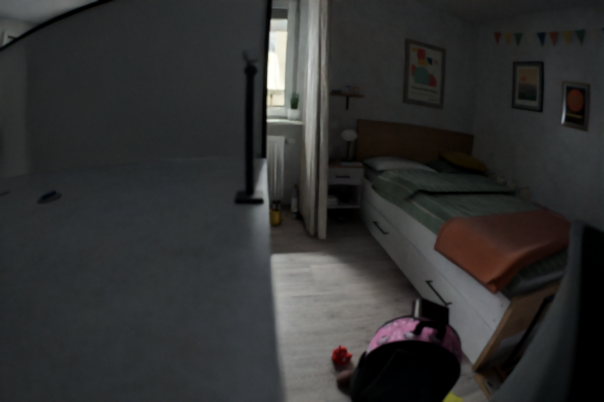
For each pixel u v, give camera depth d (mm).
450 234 1152
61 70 769
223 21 840
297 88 2342
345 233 2272
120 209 505
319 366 1031
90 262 312
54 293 235
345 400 866
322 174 1891
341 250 1997
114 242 373
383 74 2356
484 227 1112
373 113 2497
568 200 1481
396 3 2063
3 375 104
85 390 138
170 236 408
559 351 91
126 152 977
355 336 1200
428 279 1390
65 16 655
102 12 711
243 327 242
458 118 2613
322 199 1953
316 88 1729
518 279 776
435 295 1311
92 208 503
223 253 370
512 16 1620
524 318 830
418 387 675
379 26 2157
